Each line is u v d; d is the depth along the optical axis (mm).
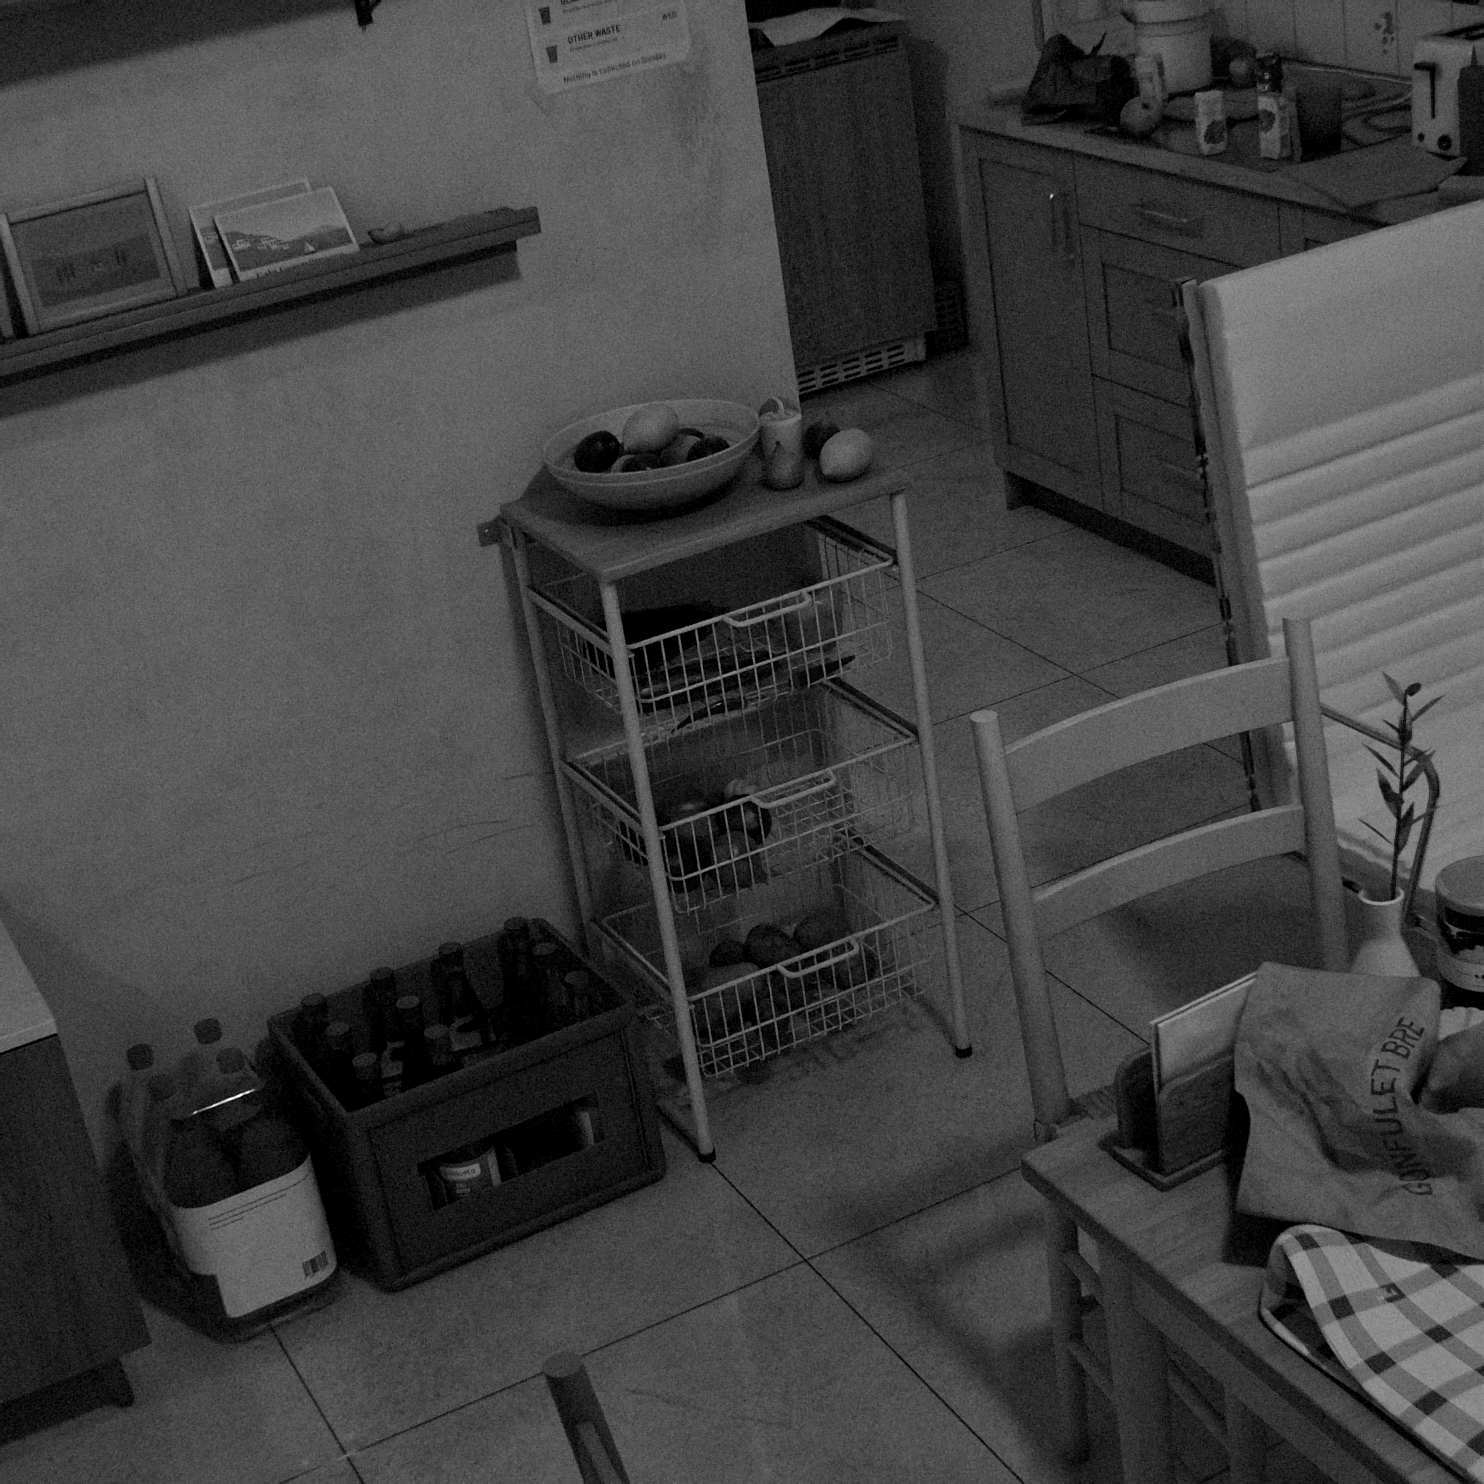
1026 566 5021
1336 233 4031
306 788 3251
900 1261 3073
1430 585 2889
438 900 3392
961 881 3906
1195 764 4146
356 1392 2992
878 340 6160
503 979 3423
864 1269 3069
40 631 3026
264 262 2936
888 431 5887
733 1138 3364
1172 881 2521
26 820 3096
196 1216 3025
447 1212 3155
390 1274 3137
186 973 3260
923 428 5871
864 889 3704
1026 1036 2464
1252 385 2718
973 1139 3282
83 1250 2863
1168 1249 1814
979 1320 2950
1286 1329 1708
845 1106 3394
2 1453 2977
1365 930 1943
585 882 3433
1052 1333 2909
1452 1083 1836
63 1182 2824
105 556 3032
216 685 3150
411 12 2981
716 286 3279
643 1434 2853
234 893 3254
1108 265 4662
